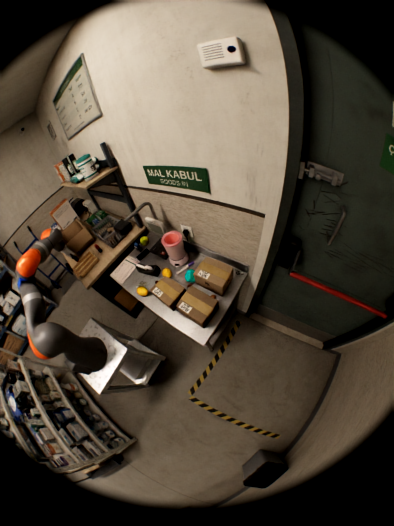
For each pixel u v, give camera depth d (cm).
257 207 58.8
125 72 35.4
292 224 60.1
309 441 32.1
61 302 199.4
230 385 107.7
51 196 177.6
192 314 72.4
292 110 25.3
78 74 37.8
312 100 22.1
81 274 106.3
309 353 105.3
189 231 99.1
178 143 56.8
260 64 18.9
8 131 72.2
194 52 22.5
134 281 104.2
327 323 85.2
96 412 87.1
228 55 18.9
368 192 27.5
